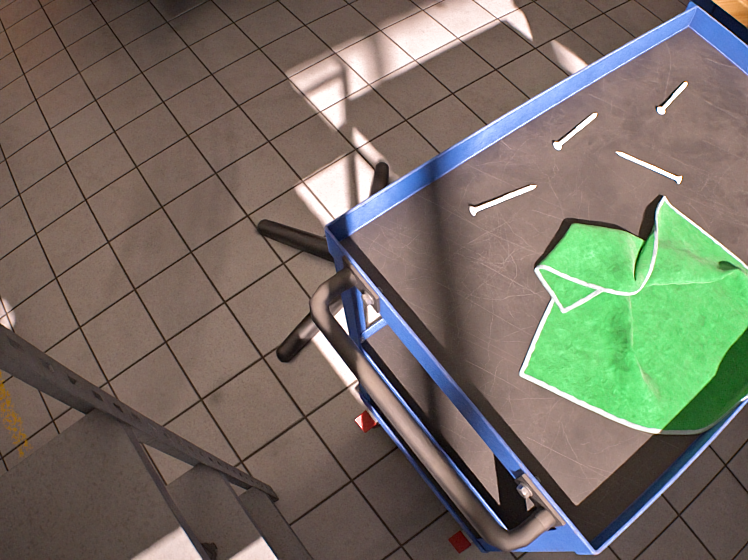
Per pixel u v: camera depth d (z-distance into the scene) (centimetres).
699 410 62.1
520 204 73.3
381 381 61.4
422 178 72.7
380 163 175.3
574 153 76.6
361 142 183.2
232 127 186.7
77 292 163.7
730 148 77.4
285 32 204.8
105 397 57.3
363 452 145.2
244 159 181.3
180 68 198.8
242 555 87.6
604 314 66.6
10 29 215.6
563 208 73.1
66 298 163.1
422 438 58.7
